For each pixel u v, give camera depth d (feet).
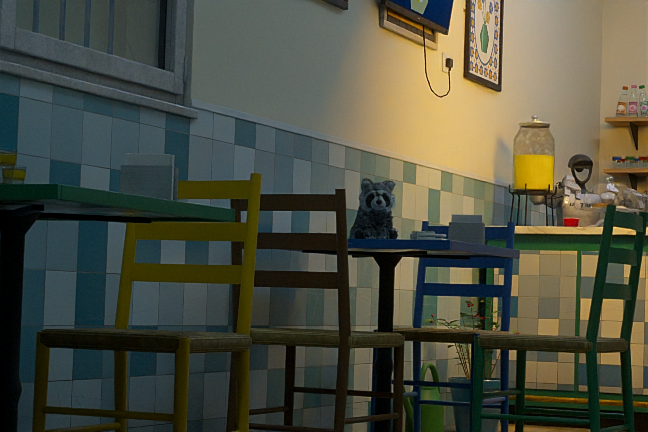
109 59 14.799
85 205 10.491
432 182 22.564
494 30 24.907
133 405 15.212
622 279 23.342
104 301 14.731
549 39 27.802
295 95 18.438
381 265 17.183
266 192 17.770
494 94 25.062
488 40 24.644
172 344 11.862
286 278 14.864
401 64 21.451
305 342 14.837
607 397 23.346
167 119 15.762
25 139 13.575
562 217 25.692
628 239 23.361
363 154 20.282
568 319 23.647
